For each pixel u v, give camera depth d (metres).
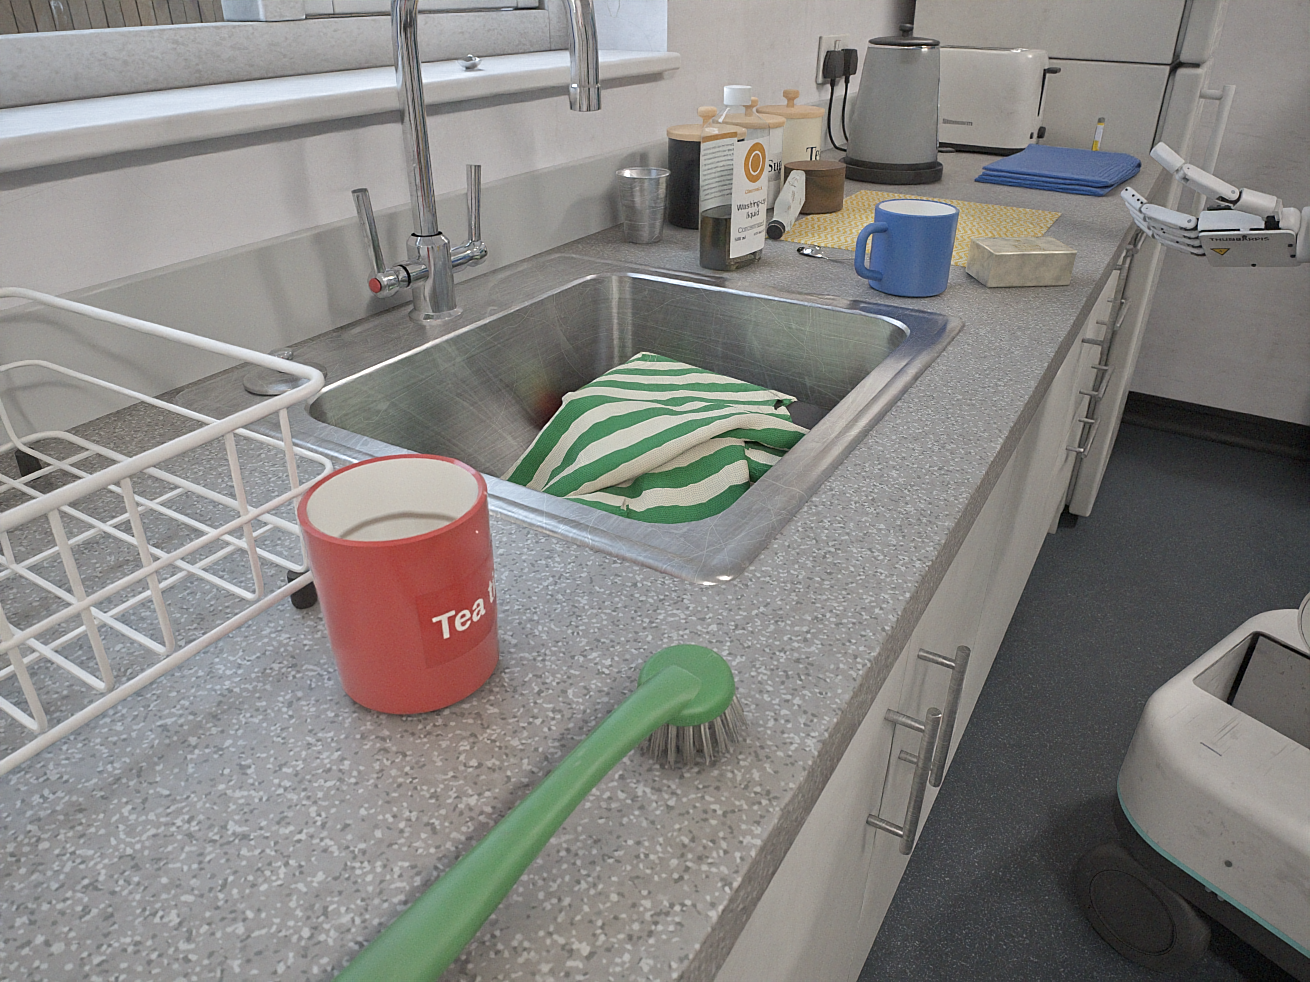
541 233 1.121
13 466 0.630
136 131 0.664
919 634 0.807
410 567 0.373
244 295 0.787
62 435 0.620
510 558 0.529
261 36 0.929
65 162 0.650
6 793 0.372
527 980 0.303
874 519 0.567
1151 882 1.190
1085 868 1.278
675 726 0.381
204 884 0.335
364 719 0.413
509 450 0.968
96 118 0.666
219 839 0.353
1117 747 1.630
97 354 0.688
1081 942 1.293
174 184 0.725
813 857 0.653
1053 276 1.002
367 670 0.400
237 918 0.323
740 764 0.389
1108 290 1.780
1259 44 2.291
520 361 0.955
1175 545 2.223
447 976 0.304
